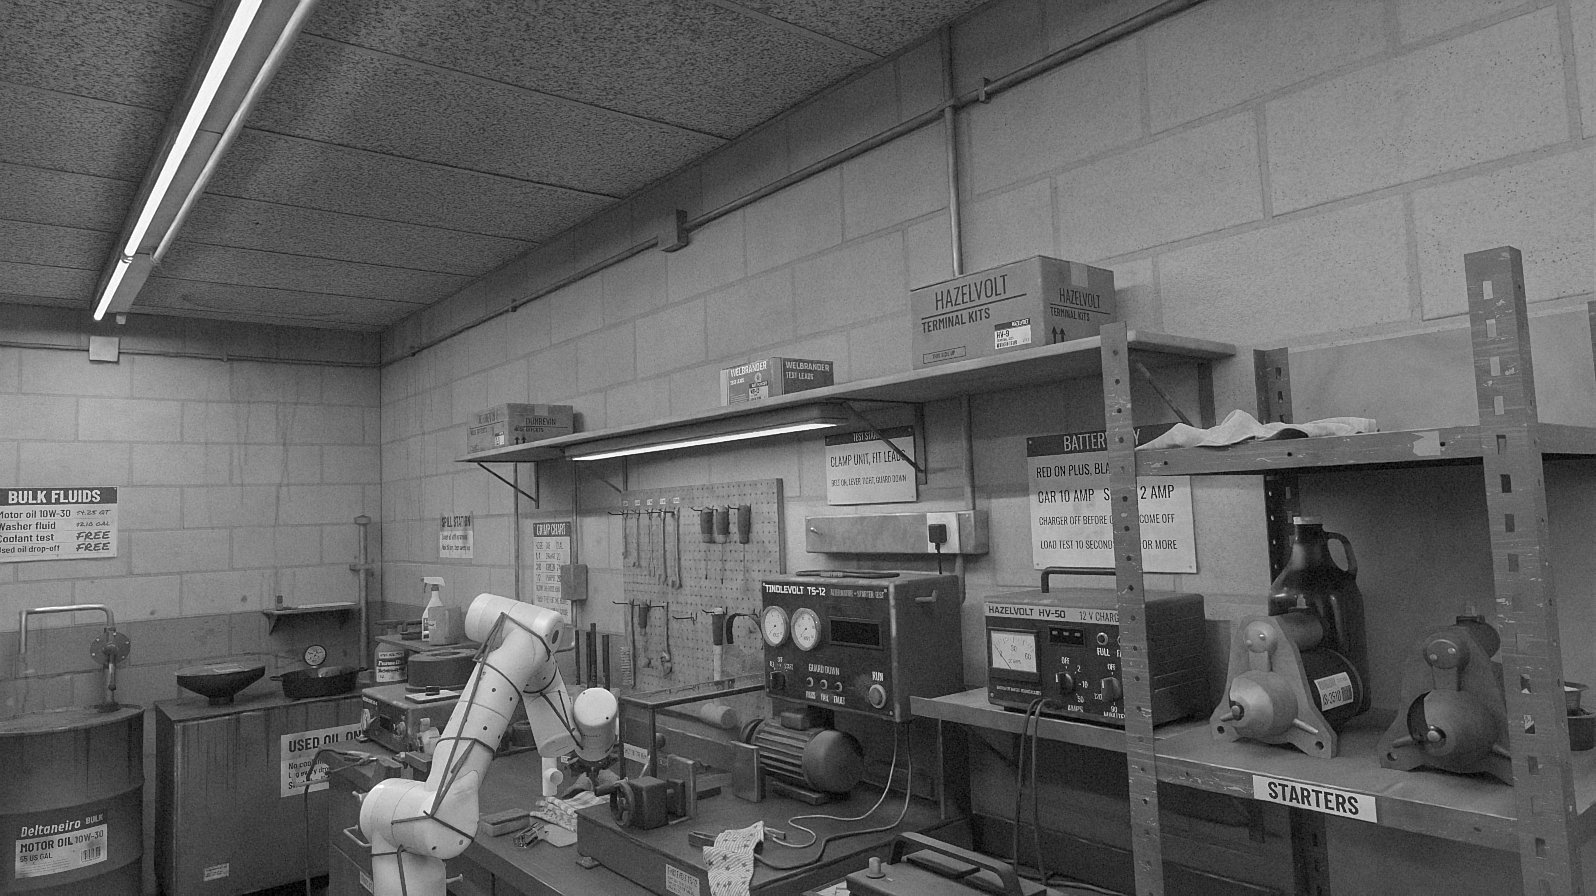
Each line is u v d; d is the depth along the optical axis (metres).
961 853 1.330
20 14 1.958
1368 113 1.497
